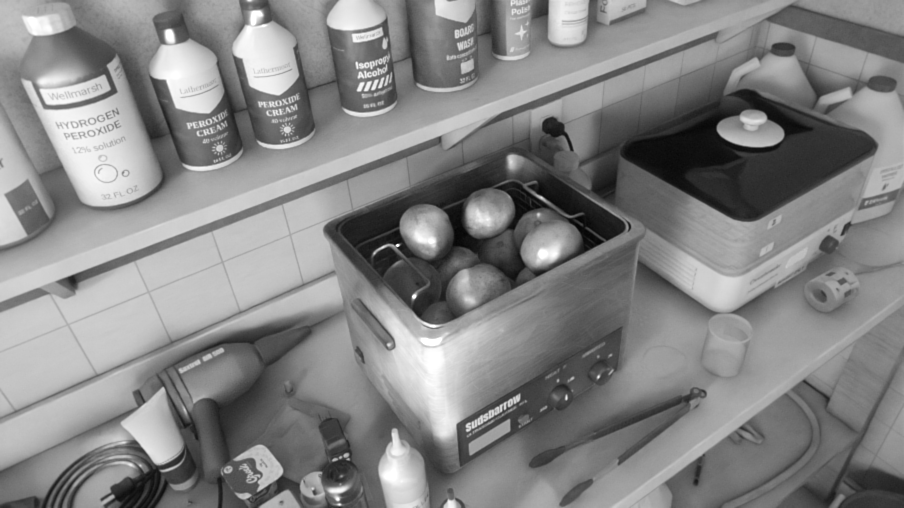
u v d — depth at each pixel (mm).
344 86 844
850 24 1298
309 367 1072
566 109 1255
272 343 1031
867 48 1287
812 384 1735
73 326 923
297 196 1009
